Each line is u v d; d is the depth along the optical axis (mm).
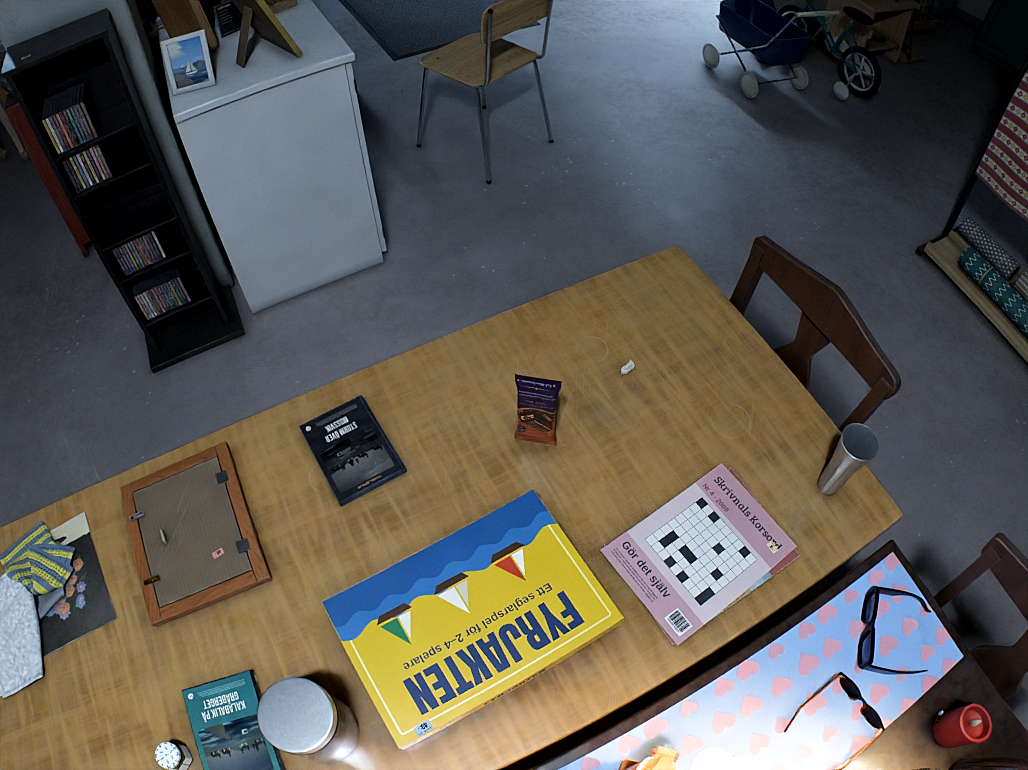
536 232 2696
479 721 984
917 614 1043
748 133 3111
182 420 2221
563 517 1185
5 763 900
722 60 3553
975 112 3410
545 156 2988
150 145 1759
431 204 2812
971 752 887
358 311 2479
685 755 944
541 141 3057
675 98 3285
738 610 1072
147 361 2376
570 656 1042
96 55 1613
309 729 825
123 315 2517
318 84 1929
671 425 1286
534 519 1137
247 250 2267
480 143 3057
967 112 3400
